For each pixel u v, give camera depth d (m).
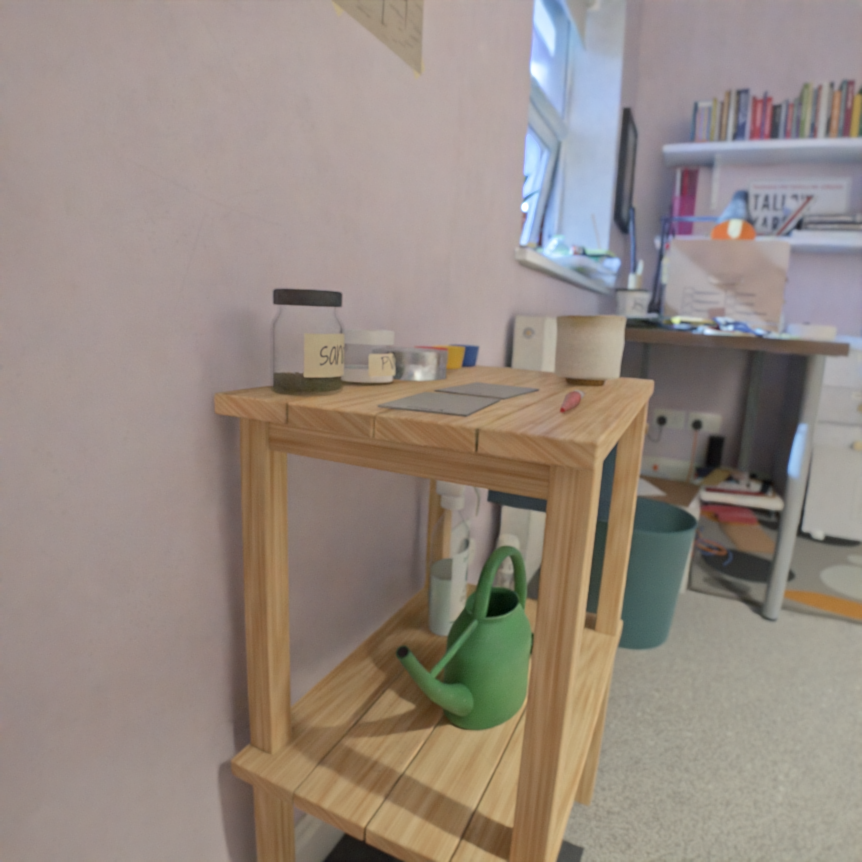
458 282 0.934
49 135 0.330
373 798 0.491
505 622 0.590
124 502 0.415
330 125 0.578
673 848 0.761
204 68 0.426
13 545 0.343
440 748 0.557
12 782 0.353
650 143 2.594
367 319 0.694
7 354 0.327
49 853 0.381
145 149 0.392
